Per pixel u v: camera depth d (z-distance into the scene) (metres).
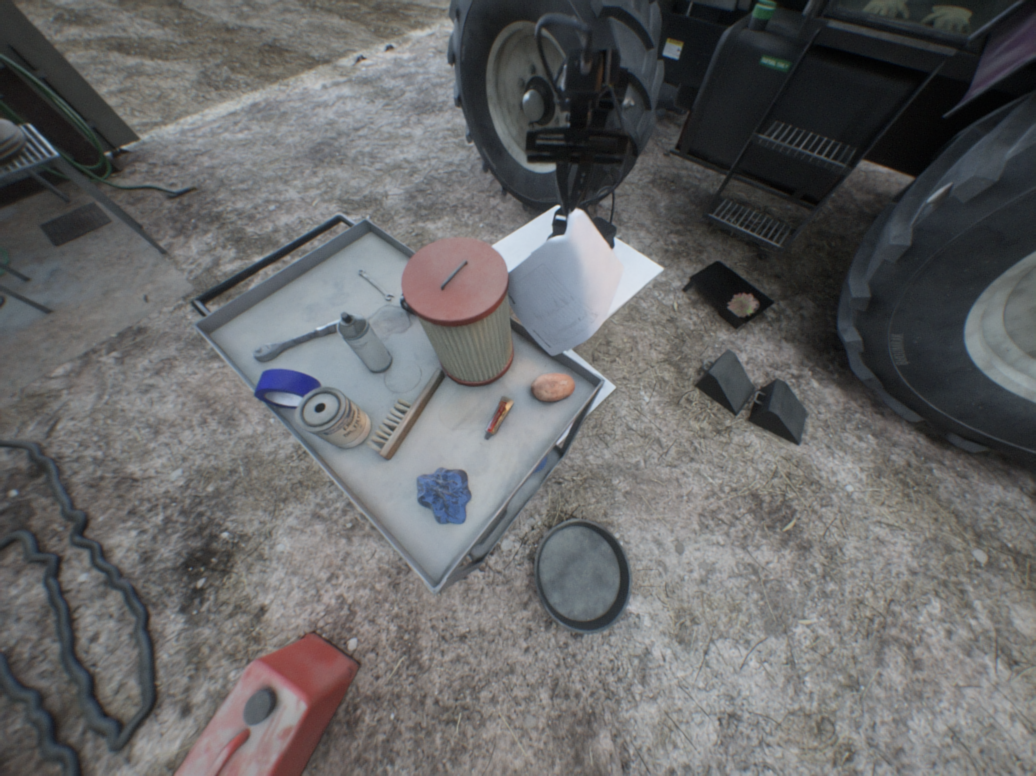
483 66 1.761
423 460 0.720
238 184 2.501
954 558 1.356
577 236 0.506
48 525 1.381
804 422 1.629
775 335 1.882
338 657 1.138
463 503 0.666
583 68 0.369
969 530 1.406
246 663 1.176
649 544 1.369
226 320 0.885
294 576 1.303
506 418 0.768
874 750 1.087
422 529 0.655
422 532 0.652
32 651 1.186
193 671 1.165
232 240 2.210
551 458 1.404
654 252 2.194
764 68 1.358
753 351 1.828
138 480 1.471
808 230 2.306
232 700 0.888
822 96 1.309
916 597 1.290
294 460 1.519
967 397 1.319
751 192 2.516
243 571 1.310
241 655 1.187
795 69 1.251
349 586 1.289
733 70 1.421
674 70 1.906
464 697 1.139
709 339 1.864
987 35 1.114
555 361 0.842
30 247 2.157
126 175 2.541
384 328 0.886
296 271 0.955
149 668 1.149
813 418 1.643
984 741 1.100
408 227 2.289
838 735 1.103
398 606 1.260
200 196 2.428
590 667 1.180
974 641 1.226
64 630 1.193
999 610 1.273
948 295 1.148
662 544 1.370
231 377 1.720
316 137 2.824
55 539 1.357
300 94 3.185
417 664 1.180
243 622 1.232
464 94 1.923
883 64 1.195
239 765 0.831
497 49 1.673
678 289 2.041
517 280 0.630
